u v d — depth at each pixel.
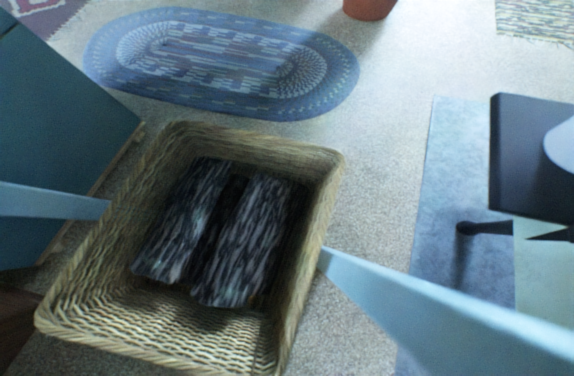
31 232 0.350
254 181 0.338
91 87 0.358
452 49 0.635
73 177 0.383
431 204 0.457
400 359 0.358
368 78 0.588
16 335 0.337
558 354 0.050
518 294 0.277
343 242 0.428
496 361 0.062
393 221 0.445
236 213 0.318
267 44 0.621
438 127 0.530
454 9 0.704
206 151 0.441
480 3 0.718
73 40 0.622
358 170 0.486
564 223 0.177
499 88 0.582
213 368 0.224
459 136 0.521
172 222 0.317
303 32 0.645
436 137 0.519
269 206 0.320
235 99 0.549
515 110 0.216
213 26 0.648
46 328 0.230
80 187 0.402
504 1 0.717
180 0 0.697
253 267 0.299
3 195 0.186
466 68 0.608
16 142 0.292
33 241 0.358
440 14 0.693
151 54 0.601
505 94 0.223
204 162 0.354
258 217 0.310
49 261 0.406
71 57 0.598
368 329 0.375
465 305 0.081
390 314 0.115
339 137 0.517
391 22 0.675
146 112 0.534
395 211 0.453
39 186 0.337
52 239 0.387
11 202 0.194
